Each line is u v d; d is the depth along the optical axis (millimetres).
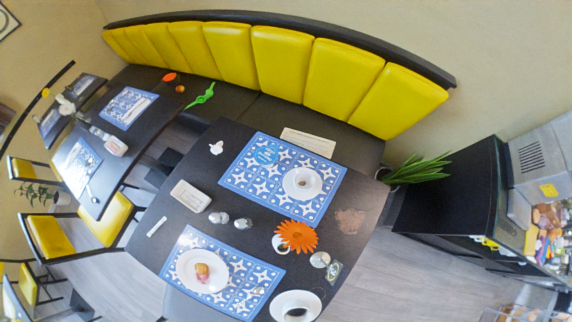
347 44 549
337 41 555
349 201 545
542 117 264
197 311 610
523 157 366
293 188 540
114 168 553
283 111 1010
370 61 507
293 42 555
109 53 1003
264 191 543
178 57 909
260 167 570
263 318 404
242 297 425
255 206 531
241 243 491
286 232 294
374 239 1192
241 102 1034
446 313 891
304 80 784
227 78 997
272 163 503
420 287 1030
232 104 1025
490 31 204
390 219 1174
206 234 491
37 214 439
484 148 575
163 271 436
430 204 840
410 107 601
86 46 737
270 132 957
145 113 647
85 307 745
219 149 570
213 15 556
